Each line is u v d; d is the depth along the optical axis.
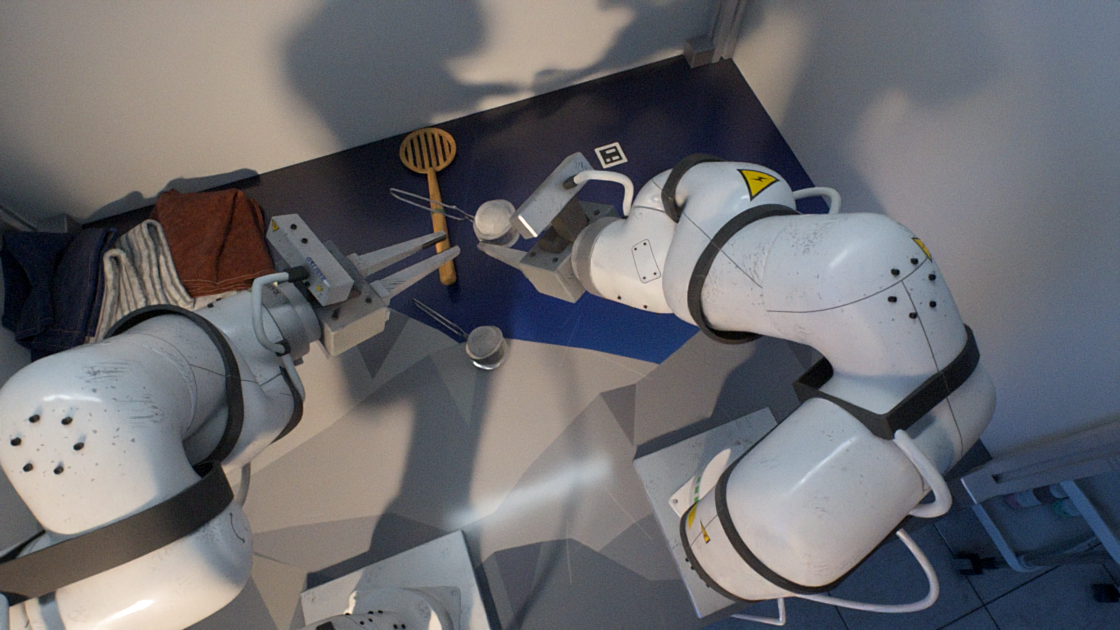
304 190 0.975
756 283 0.362
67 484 0.295
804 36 0.899
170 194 0.898
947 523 1.531
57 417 0.296
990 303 0.739
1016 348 0.725
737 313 0.392
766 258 0.359
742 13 1.019
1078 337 0.645
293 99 0.888
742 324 0.400
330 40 0.829
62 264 0.864
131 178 0.903
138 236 0.854
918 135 0.758
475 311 0.896
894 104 0.778
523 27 0.928
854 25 0.798
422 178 0.989
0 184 0.833
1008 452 0.792
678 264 0.439
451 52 0.919
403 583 0.731
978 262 0.736
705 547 0.418
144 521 0.306
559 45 0.985
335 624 0.482
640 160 1.011
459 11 0.864
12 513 0.737
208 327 0.436
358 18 0.817
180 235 0.868
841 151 0.906
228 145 0.916
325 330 0.572
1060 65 0.571
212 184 0.969
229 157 0.936
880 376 0.329
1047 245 0.644
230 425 0.422
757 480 0.330
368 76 0.902
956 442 0.331
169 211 0.882
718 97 1.069
